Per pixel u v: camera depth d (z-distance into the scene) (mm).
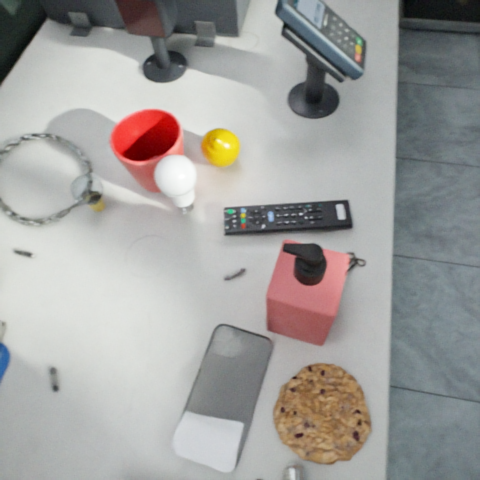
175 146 591
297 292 438
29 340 558
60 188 683
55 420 506
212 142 623
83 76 819
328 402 490
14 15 2149
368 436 483
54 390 516
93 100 783
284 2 575
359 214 634
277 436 487
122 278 597
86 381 528
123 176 690
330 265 451
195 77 803
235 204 653
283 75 796
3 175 702
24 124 760
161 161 560
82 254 620
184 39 863
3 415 512
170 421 500
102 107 773
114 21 870
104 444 491
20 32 2207
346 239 613
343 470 467
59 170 702
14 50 2260
